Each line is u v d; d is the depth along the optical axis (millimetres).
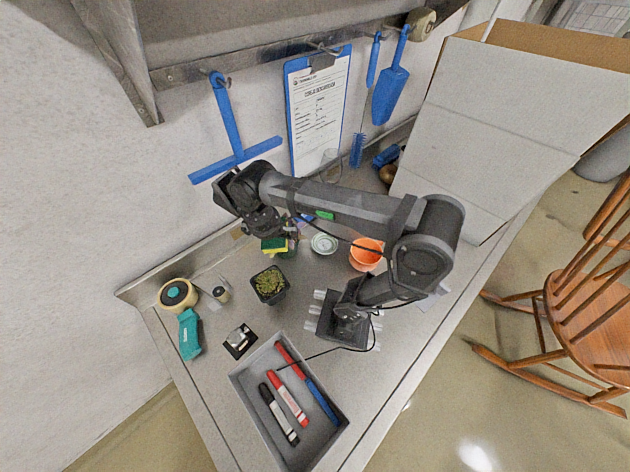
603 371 881
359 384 533
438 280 244
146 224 535
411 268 250
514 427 1107
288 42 497
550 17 1706
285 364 553
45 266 444
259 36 458
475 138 596
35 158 347
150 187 490
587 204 2050
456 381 1219
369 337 596
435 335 597
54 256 444
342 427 454
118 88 364
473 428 1103
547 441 1078
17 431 644
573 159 488
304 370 546
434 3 724
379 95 728
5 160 328
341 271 712
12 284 425
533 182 561
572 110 448
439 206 243
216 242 687
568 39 573
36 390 605
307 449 463
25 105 311
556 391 1174
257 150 529
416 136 705
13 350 500
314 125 642
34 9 273
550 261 1682
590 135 451
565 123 465
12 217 370
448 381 1218
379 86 711
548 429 1105
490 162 602
